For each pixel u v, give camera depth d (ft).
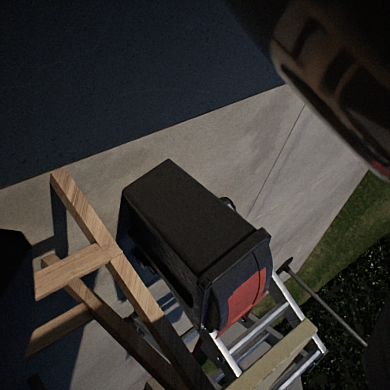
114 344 8.986
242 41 0.508
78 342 7.750
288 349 3.328
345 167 11.913
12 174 0.407
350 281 24.950
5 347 0.242
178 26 0.426
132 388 12.078
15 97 0.357
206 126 5.962
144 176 5.688
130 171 5.472
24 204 4.602
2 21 0.310
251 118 6.653
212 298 5.104
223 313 5.245
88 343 8.071
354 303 24.086
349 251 21.672
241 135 6.792
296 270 16.697
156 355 4.610
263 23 0.184
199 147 6.195
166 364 4.547
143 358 4.571
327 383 20.976
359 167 12.921
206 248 5.158
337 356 21.992
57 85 0.376
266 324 7.141
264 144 7.554
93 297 5.063
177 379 4.440
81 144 0.442
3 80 0.340
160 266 6.125
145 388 13.039
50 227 5.138
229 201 7.516
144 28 0.399
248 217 9.387
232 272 5.086
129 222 6.252
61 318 4.884
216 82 0.526
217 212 5.404
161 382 4.484
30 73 0.351
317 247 16.257
